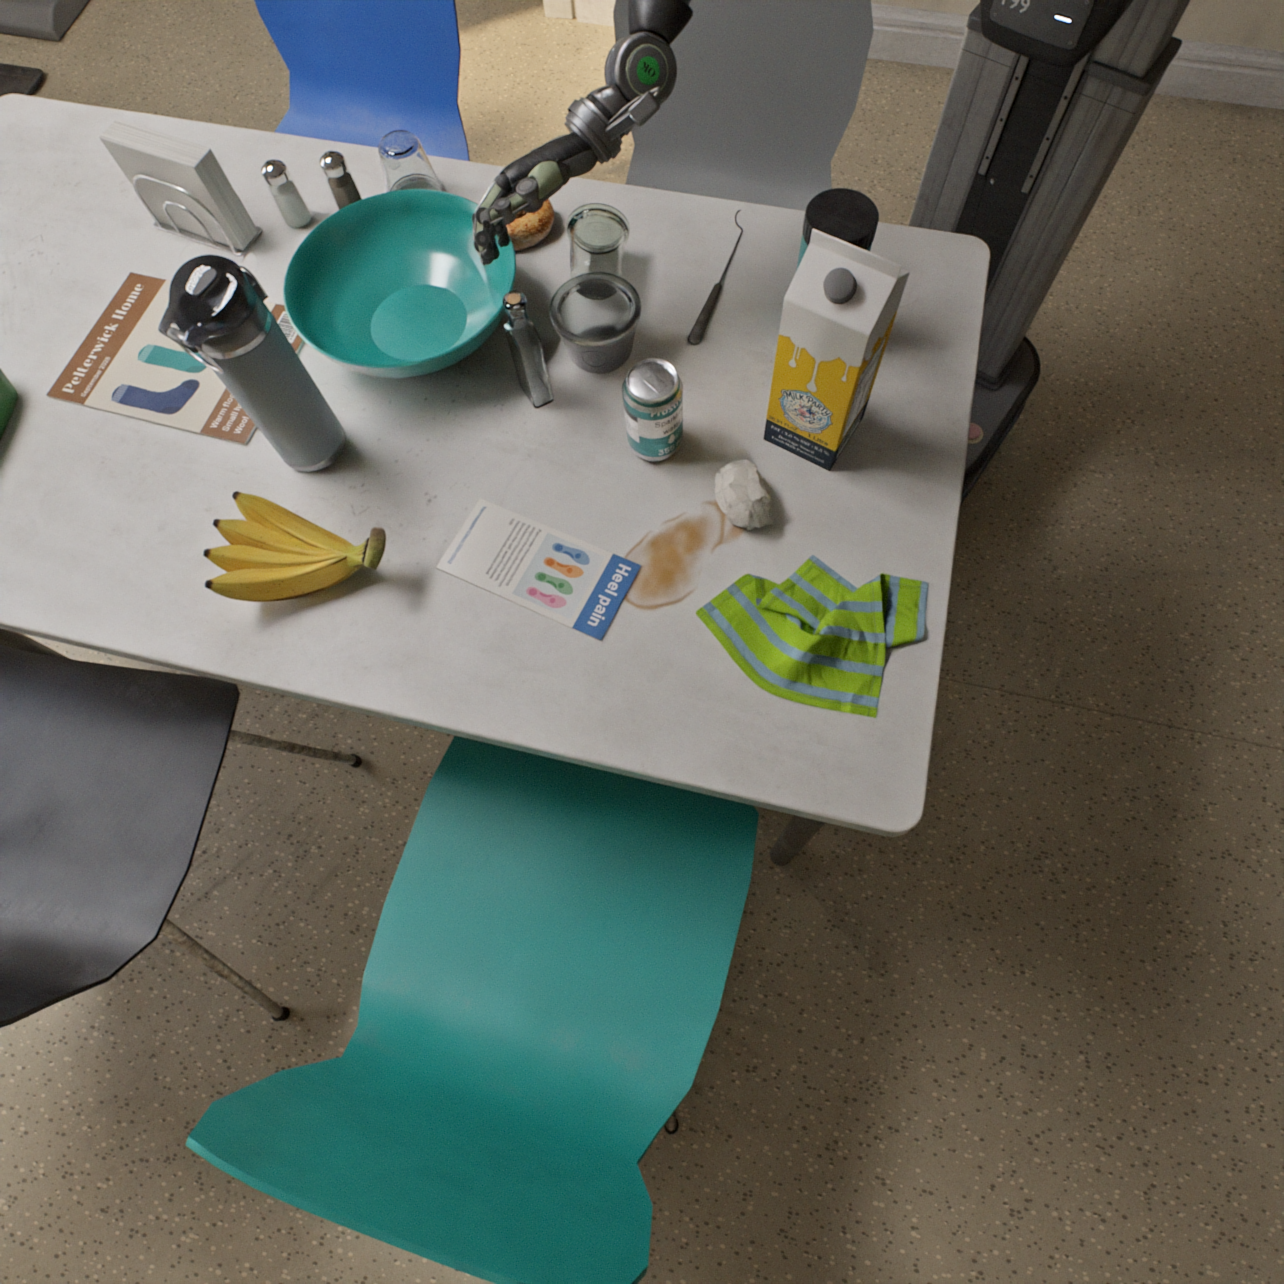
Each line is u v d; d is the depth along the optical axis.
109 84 2.401
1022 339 1.597
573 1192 0.786
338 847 1.547
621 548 0.933
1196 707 1.603
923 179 1.356
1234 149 2.170
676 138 1.463
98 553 0.949
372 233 1.059
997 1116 1.351
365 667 0.886
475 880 1.085
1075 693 1.620
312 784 1.594
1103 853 1.504
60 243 1.139
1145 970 1.428
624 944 1.051
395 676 0.881
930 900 1.482
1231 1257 1.271
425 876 1.087
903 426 0.984
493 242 0.907
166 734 1.165
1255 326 1.948
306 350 1.055
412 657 0.889
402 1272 1.293
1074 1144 1.334
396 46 1.487
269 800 1.584
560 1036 1.014
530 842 1.097
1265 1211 1.292
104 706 1.186
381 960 1.049
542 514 0.952
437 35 1.446
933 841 1.521
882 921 1.470
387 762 1.606
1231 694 1.611
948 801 1.548
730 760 0.837
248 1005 1.447
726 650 0.881
